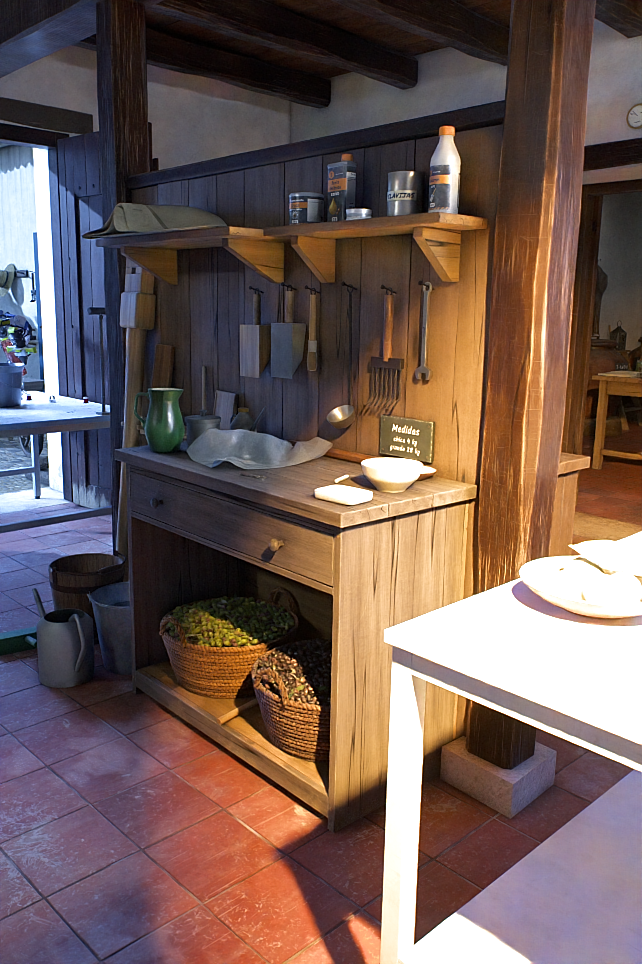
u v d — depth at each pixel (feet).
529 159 6.310
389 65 16.769
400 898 4.488
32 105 15.976
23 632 10.844
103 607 9.428
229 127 19.168
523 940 4.696
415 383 7.689
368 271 7.959
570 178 6.377
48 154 16.705
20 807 7.114
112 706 8.920
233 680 8.364
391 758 4.397
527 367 6.563
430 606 7.211
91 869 6.354
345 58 15.853
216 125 18.917
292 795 7.360
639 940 4.712
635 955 4.602
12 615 11.438
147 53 15.782
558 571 4.973
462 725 7.779
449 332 7.320
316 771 7.208
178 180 10.155
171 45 16.105
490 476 6.953
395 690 4.310
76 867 6.373
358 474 7.608
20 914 5.874
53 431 13.621
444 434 7.506
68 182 16.088
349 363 8.209
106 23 10.583
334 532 6.379
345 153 7.993
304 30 15.050
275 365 8.878
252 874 6.341
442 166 6.730
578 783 7.630
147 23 15.700
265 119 19.832
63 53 16.246
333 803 6.797
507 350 6.675
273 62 18.080
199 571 9.494
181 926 5.790
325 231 7.439
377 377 7.914
